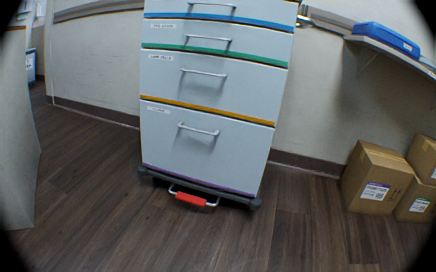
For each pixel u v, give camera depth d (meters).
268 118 0.650
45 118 1.383
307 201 0.980
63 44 1.321
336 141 1.095
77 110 1.541
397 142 0.966
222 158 0.755
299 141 1.161
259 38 0.557
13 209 0.479
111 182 0.934
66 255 0.528
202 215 0.853
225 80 0.637
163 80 0.690
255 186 0.768
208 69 0.636
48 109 1.538
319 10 0.826
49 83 1.519
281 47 0.550
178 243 0.711
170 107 0.726
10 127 0.539
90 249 0.592
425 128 0.854
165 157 0.825
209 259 0.666
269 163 1.244
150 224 0.768
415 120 0.869
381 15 0.722
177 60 0.648
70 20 1.210
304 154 1.184
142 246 0.668
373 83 0.898
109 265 0.560
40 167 0.889
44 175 0.848
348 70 0.921
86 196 0.817
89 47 1.268
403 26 0.688
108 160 1.078
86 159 1.047
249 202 0.809
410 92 0.824
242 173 0.759
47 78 1.504
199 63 0.635
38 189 0.752
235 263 0.660
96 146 1.173
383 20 0.730
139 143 1.273
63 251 0.537
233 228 0.808
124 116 1.411
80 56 1.321
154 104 0.738
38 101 1.681
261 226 0.827
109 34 1.187
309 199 0.994
